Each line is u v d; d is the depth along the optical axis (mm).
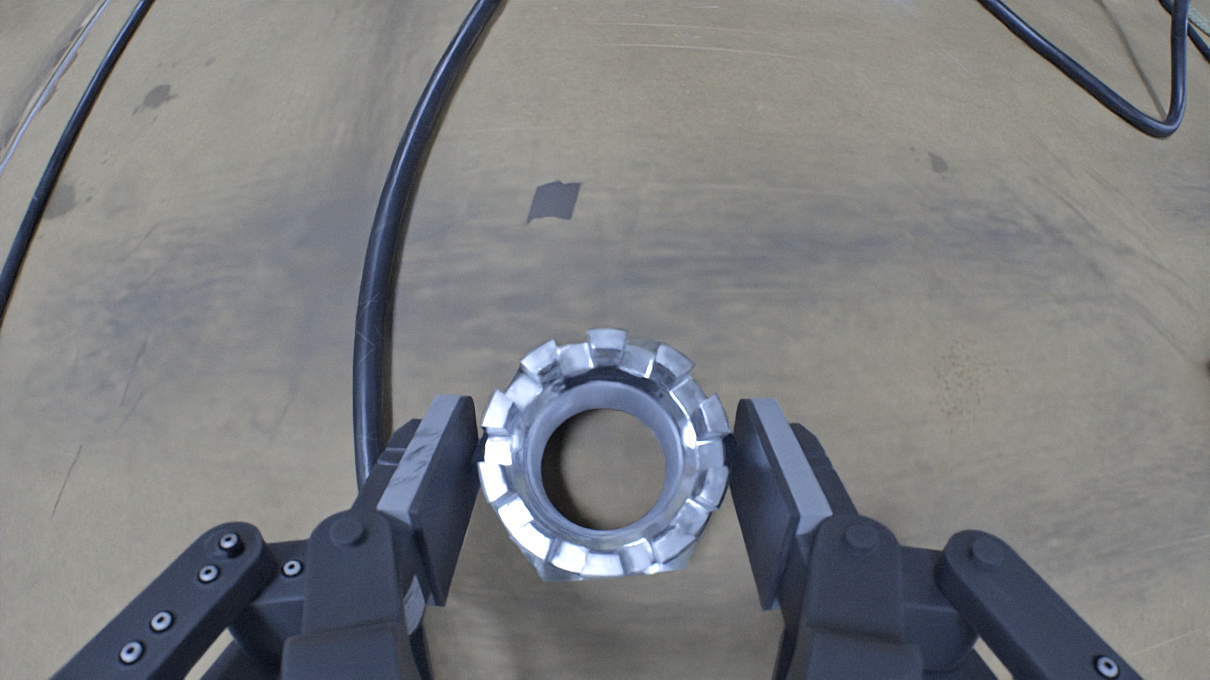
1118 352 136
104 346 130
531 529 86
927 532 118
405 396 128
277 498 118
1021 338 137
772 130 159
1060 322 139
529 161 153
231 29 183
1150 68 199
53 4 208
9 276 135
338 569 59
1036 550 115
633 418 128
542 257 142
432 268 140
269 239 142
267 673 60
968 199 154
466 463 100
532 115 159
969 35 189
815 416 128
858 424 128
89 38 190
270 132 159
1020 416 128
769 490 83
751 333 135
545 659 108
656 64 169
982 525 118
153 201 150
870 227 148
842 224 148
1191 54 212
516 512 96
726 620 111
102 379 126
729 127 159
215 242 143
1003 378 132
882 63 176
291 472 120
